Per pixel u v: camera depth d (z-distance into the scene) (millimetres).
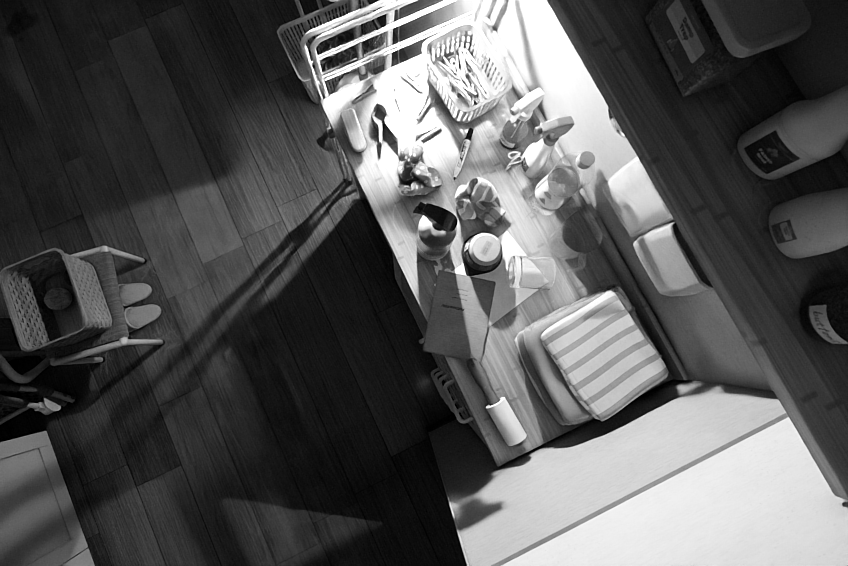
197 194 2004
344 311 1931
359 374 1895
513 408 1078
